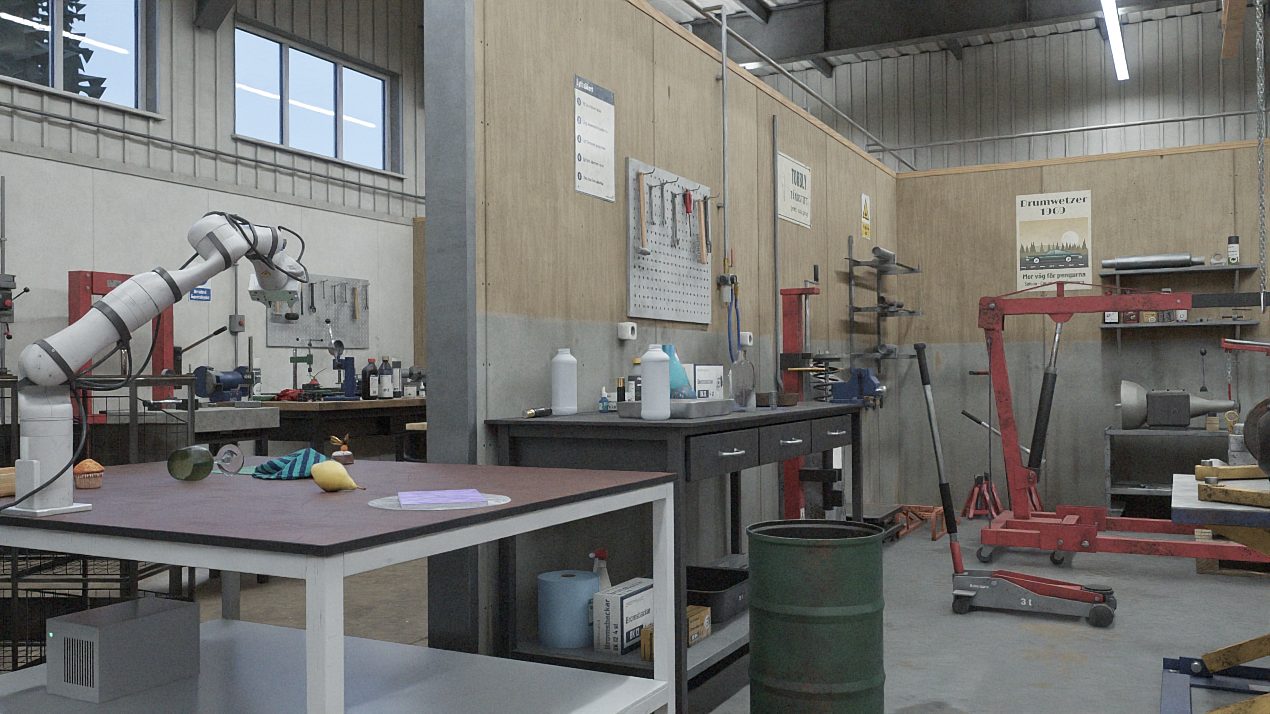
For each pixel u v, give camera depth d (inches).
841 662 109.61
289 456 111.20
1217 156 281.15
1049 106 496.12
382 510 82.79
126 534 74.85
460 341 126.54
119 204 291.39
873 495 291.59
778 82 557.54
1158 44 475.95
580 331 150.18
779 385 220.93
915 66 525.17
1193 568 216.70
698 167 187.98
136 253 295.94
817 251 249.31
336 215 366.49
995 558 230.13
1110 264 284.94
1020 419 303.16
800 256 238.05
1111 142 484.61
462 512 81.18
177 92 309.65
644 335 168.12
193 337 312.66
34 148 269.43
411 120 404.22
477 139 128.68
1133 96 480.60
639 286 165.44
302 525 74.92
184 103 311.79
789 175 231.74
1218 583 201.46
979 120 510.42
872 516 237.28
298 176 351.85
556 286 144.55
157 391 287.85
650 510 169.19
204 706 102.43
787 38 455.31
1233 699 131.11
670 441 118.80
